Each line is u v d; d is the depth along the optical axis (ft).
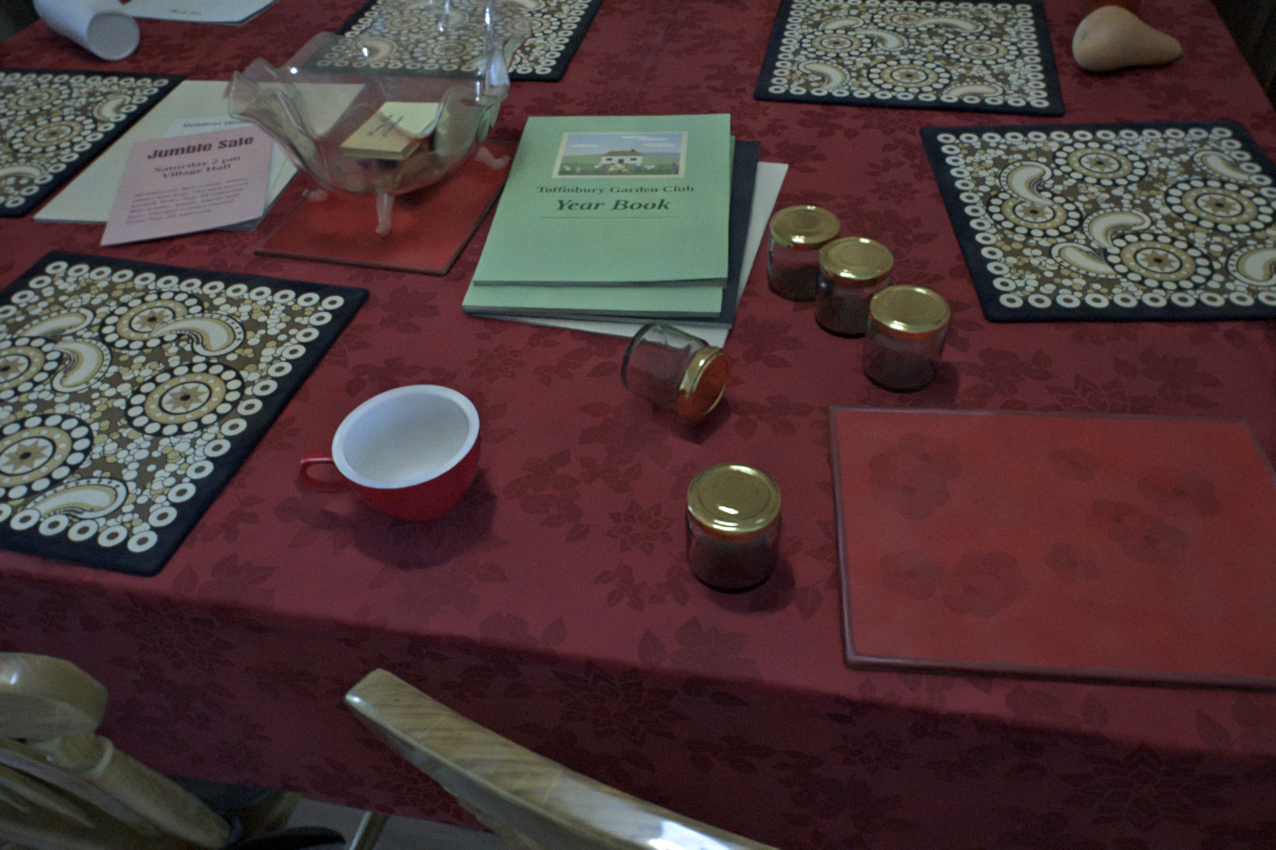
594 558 2.039
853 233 2.887
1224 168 3.038
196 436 2.350
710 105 3.538
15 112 3.727
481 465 2.253
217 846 2.545
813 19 4.041
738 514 1.847
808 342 2.526
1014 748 1.790
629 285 2.661
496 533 2.101
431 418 2.186
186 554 2.097
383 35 4.121
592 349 2.545
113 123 3.617
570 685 1.952
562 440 2.301
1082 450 2.175
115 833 2.697
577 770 2.184
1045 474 2.128
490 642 1.905
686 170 3.066
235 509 2.186
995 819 1.957
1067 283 2.641
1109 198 2.941
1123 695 1.757
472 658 1.957
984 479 2.125
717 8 4.207
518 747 1.415
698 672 1.834
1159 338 2.476
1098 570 1.935
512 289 2.678
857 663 1.809
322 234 2.989
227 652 2.144
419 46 4.018
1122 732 1.706
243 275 2.842
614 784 2.187
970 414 2.275
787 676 1.815
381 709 1.509
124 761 2.043
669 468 2.219
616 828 1.295
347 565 2.055
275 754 2.433
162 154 3.405
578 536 2.085
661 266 2.686
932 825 2.020
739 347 2.524
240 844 2.581
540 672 1.941
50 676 1.636
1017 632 1.839
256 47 4.119
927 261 2.766
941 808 1.974
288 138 3.460
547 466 2.241
